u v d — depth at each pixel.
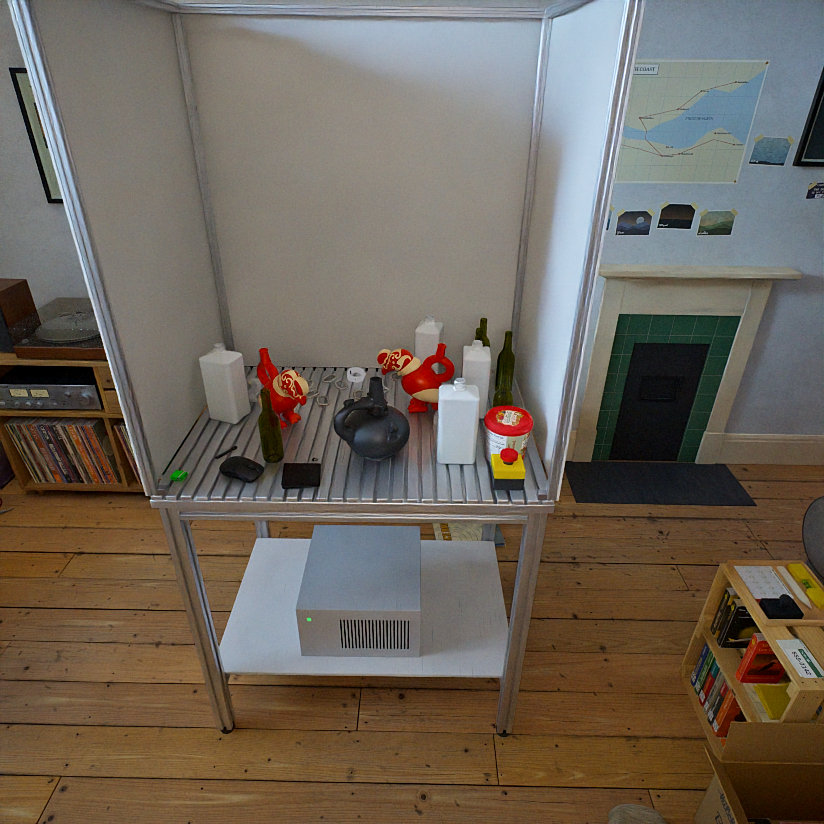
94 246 1.009
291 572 1.985
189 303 1.489
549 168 1.369
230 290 1.712
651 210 2.378
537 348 1.477
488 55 1.411
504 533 2.509
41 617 2.096
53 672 1.904
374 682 1.886
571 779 1.632
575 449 2.937
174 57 1.378
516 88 1.446
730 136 2.236
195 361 1.535
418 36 1.392
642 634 2.061
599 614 2.136
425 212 1.597
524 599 1.451
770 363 2.715
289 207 1.593
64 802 1.567
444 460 1.380
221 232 1.628
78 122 0.989
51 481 2.635
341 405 1.626
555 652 1.992
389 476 1.343
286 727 1.753
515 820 1.541
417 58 1.415
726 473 2.902
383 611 1.601
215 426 1.522
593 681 1.898
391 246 1.645
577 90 1.140
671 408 2.837
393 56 1.413
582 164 1.100
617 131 0.901
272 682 1.882
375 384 1.324
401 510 1.285
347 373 1.759
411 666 1.674
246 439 1.470
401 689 1.865
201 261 1.570
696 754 1.697
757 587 1.586
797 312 2.588
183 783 1.612
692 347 2.673
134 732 1.734
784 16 2.043
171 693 1.845
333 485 1.329
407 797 1.587
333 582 1.685
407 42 1.399
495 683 1.888
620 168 2.299
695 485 2.813
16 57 2.142
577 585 2.256
